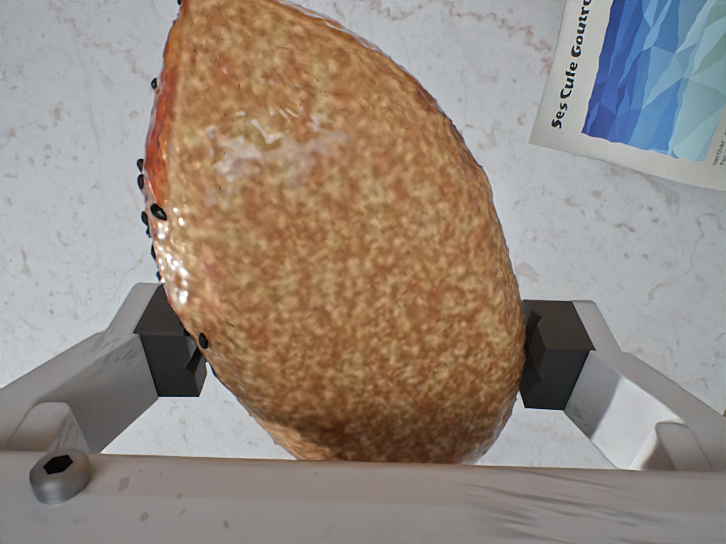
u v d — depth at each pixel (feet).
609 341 0.321
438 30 1.005
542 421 1.049
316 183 0.244
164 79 0.242
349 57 0.244
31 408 0.255
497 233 0.295
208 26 0.236
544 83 0.992
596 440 0.329
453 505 0.198
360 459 0.308
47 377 0.271
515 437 1.057
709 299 0.993
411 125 0.251
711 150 0.827
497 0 0.988
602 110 0.930
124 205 1.106
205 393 1.123
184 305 0.260
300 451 0.305
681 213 0.985
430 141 0.257
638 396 0.291
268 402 0.283
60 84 1.098
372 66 0.249
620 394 0.302
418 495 0.201
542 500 0.202
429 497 0.200
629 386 0.294
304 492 0.200
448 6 0.999
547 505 0.200
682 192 0.982
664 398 0.282
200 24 0.236
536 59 0.990
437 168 0.259
